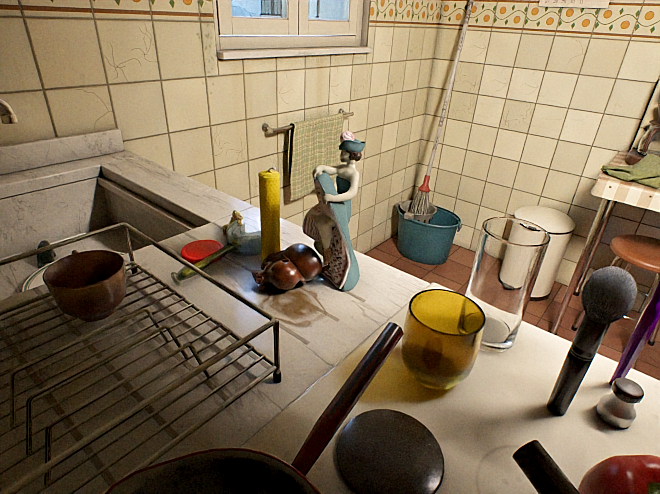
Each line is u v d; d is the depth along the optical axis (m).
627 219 1.981
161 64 1.167
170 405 0.426
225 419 0.414
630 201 1.466
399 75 2.103
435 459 0.364
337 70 1.735
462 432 0.397
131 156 1.112
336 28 1.696
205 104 1.316
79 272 0.512
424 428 0.392
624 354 0.436
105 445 0.356
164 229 0.936
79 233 1.064
